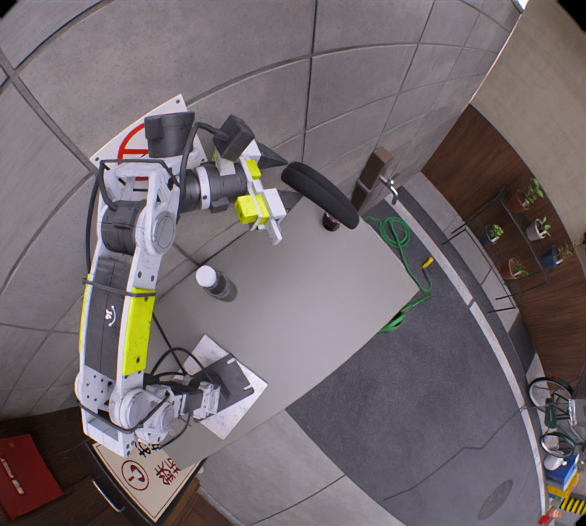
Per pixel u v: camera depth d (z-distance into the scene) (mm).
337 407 1422
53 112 126
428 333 1541
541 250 1103
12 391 313
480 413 1350
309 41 266
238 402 590
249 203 292
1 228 147
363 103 513
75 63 102
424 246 1708
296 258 709
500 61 585
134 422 172
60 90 113
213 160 337
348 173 878
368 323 662
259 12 181
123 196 219
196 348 626
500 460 1175
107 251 203
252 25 198
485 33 351
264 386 603
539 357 1424
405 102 624
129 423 164
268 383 620
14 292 221
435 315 1573
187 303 672
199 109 283
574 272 826
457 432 1323
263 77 296
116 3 73
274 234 316
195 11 140
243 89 297
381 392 1442
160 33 143
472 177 1427
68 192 223
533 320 1414
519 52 411
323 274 697
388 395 1435
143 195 341
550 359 1262
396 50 363
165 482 627
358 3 209
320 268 702
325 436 1368
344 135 609
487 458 1209
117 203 195
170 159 218
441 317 1569
